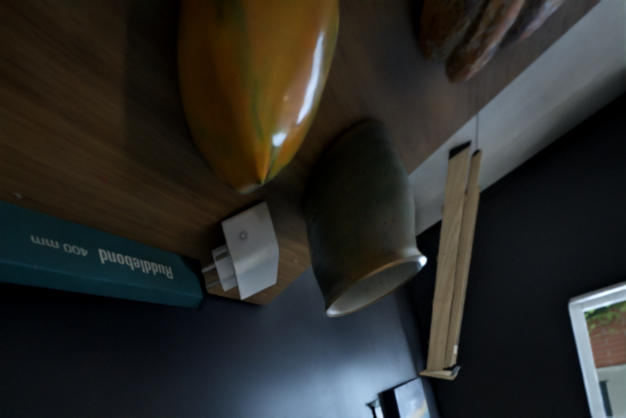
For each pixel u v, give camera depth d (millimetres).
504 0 85
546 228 1091
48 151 110
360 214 132
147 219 158
